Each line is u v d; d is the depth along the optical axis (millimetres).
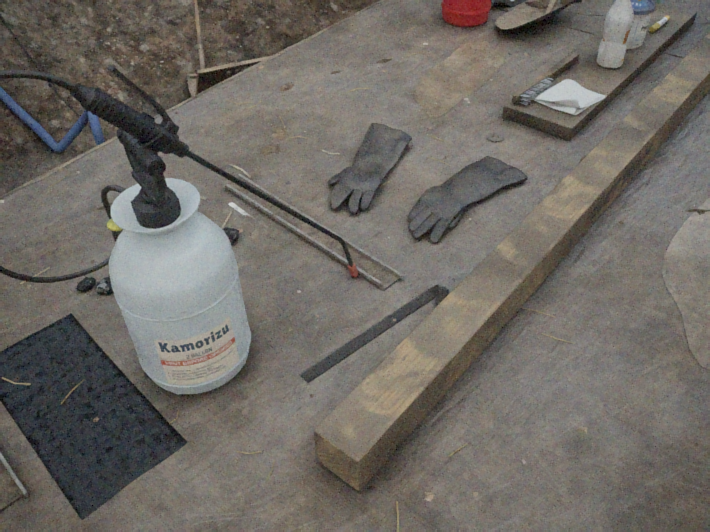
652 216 1491
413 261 1406
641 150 1540
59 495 1033
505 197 1559
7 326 1304
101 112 860
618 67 1940
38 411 1151
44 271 1419
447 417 1118
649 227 1464
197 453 1082
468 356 1160
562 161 1661
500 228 1477
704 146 1692
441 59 2095
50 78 808
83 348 1255
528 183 1597
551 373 1178
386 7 2417
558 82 1883
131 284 1001
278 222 1514
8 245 1487
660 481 1019
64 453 1088
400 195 1577
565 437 1082
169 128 943
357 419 1013
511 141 1735
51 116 4157
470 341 1133
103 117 869
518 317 1279
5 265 1437
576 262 1388
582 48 2039
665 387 1148
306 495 1022
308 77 2033
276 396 1161
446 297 1198
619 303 1298
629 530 964
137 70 4537
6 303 1351
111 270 1032
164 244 1000
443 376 1099
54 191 1635
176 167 1694
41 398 1172
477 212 1521
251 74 2060
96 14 4645
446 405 1136
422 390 1050
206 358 1104
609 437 1079
